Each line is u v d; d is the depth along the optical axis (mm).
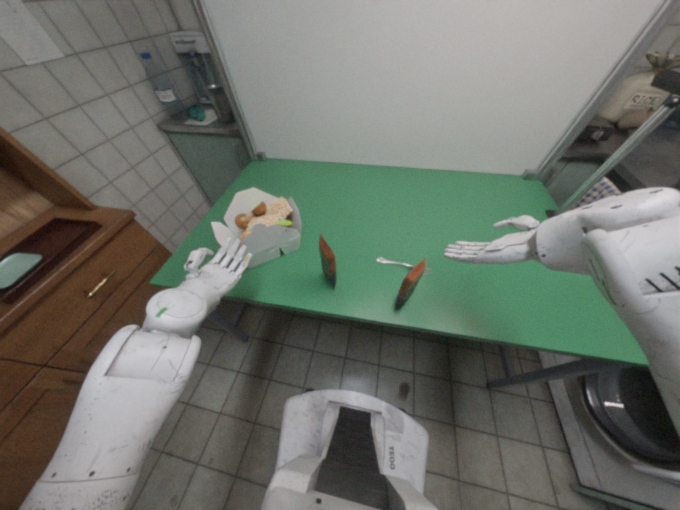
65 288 728
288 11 736
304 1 711
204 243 818
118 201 1148
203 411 1110
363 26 733
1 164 763
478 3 650
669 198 212
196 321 325
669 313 180
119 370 245
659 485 674
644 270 188
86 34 937
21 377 658
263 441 1030
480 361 1216
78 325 776
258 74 899
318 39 780
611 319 596
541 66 731
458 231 818
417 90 846
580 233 265
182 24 1306
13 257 713
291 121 1027
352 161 1133
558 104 802
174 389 261
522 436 1013
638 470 665
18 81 785
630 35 644
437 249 767
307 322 1386
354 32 749
